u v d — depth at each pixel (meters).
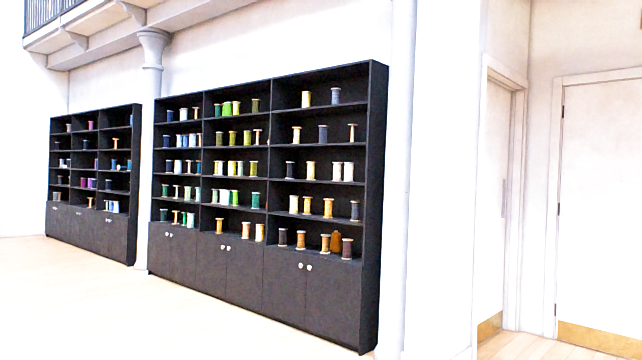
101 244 5.852
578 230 3.345
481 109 2.856
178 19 4.824
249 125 4.369
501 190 3.521
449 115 2.539
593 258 3.278
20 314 3.585
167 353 2.898
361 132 3.415
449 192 2.564
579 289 3.336
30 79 7.424
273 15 4.167
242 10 4.495
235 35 4.569
